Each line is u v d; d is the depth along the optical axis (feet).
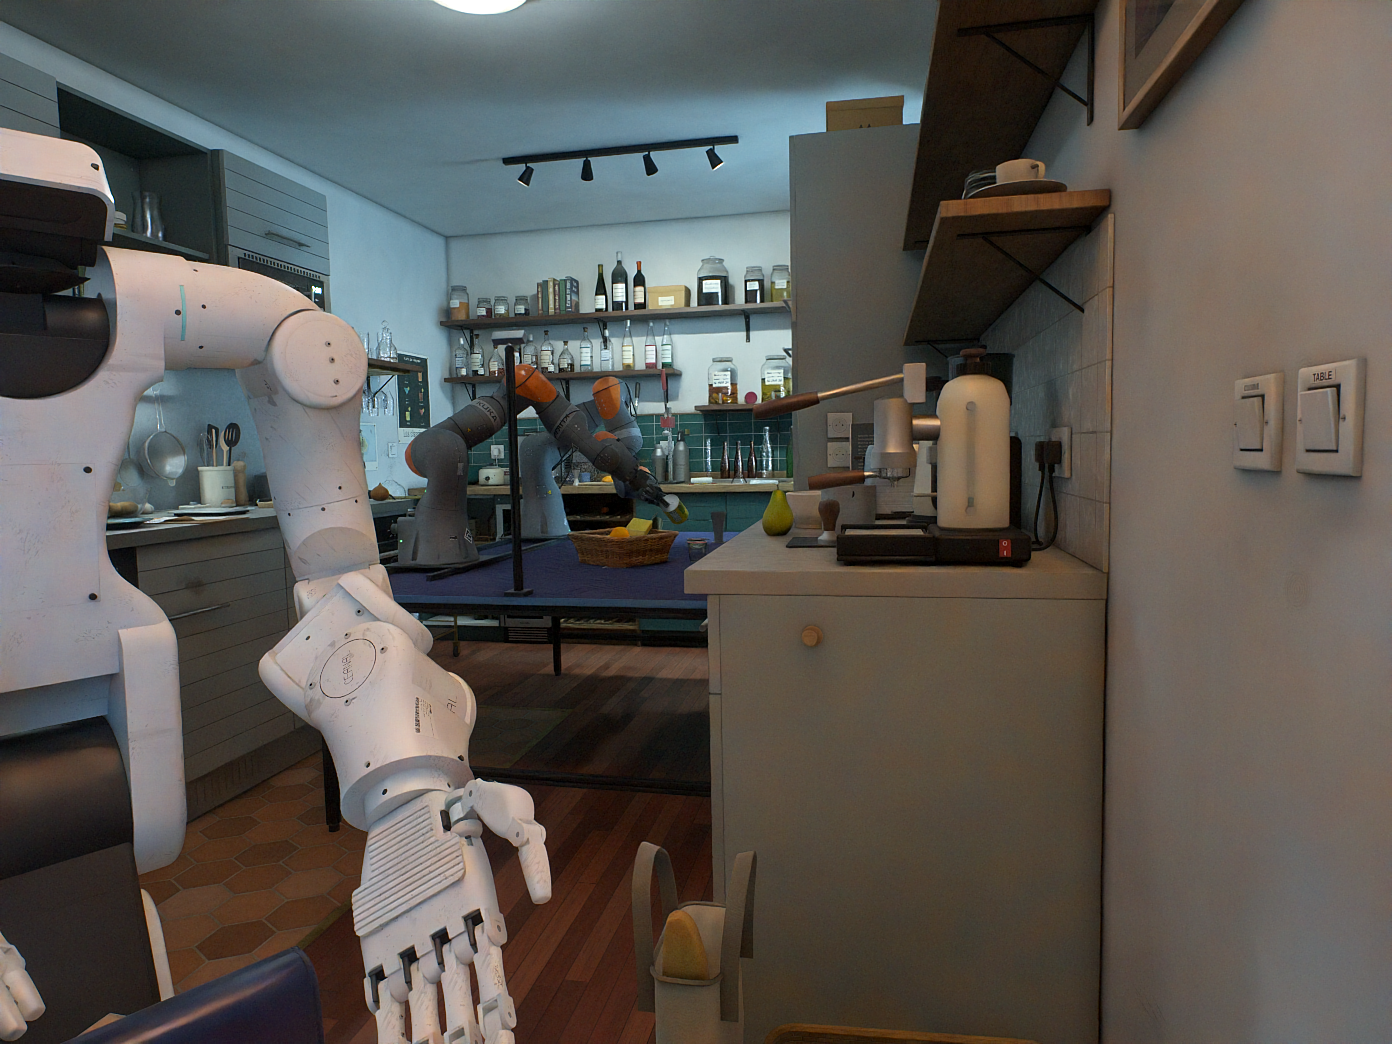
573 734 10.954
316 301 11.827
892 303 9.487
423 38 9.288
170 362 2.514
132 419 2.415
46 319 2.282
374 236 15.261
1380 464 1.870
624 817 8.440
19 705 2.415
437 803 1.674
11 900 2.278
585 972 5.941
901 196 9.379
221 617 8.688
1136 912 3.637
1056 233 4.478
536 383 10.046
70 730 2.528
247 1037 1.247
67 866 2.380
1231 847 2.663
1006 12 4.215
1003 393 4.431
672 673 13.840
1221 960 2.744
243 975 1.286
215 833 8.277
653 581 8.331
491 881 1.586
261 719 9.247
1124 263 3.762
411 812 1.666
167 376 10.748
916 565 4.426
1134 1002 3.671
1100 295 4.060
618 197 15.263
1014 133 5.867
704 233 16.703
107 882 2.425
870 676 4.301
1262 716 2.445
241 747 8.953
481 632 16.513
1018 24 4.312
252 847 7.962
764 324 16.604
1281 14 2.311
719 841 4.538
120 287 2.334
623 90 10.738
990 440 4.397
